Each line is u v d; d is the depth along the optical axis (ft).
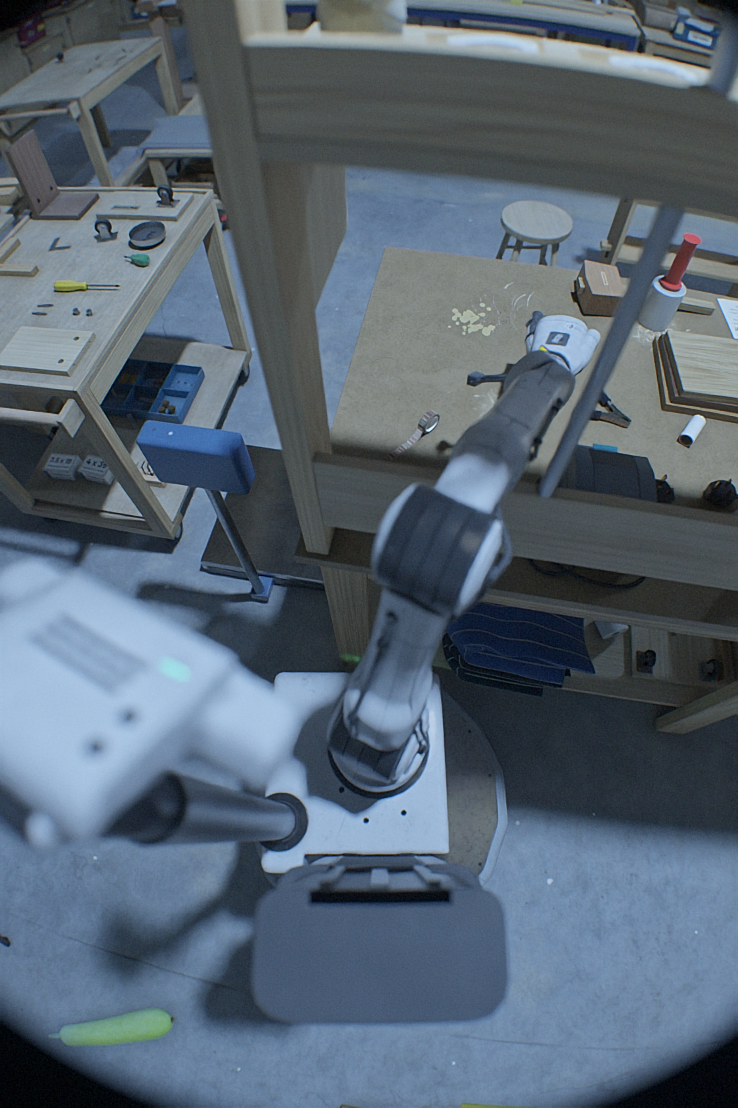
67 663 0.720
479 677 4.877
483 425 1.787
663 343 3.656
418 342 3.821
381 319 3.946
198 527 6.460
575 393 3.577
